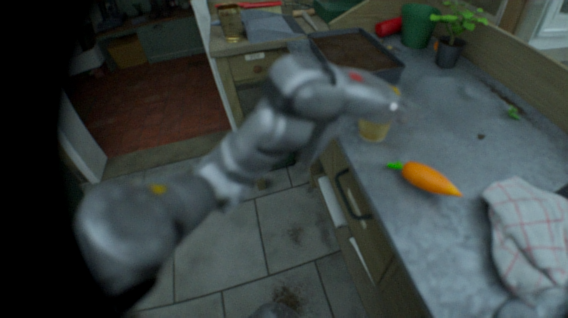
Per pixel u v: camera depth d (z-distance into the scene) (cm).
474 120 60.8
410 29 84.2
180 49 253.6
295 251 121.3
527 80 66.4
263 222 131.4
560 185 46.9
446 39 79.8
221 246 120.6
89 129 175.5
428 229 40.0
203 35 113.6
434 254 37.1
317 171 137.6
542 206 35.5
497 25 75.7
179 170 152.8
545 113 63.5
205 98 208.0
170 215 19.0
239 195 31.4
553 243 32.4
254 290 107.1
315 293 107.9
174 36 243.2
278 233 127.5
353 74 29.1
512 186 41.2
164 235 16.1
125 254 12.9
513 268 31.9
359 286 99.4
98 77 232.2
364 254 69.3
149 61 247.7
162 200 19.2
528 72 65.5
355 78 28.1
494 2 73.1
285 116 23.4
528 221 35.2
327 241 125.7
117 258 12.4
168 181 22.3
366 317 101.5
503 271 32.4
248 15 101.6
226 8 84.6
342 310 103.3
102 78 230.6
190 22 240.9
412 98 66.4
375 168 48.7
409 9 89.2
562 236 32.7
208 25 111.5
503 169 49.7
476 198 44.5
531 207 35.7
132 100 203.8
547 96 61.9
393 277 51.5
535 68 63.2
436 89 70.1
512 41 67.6
